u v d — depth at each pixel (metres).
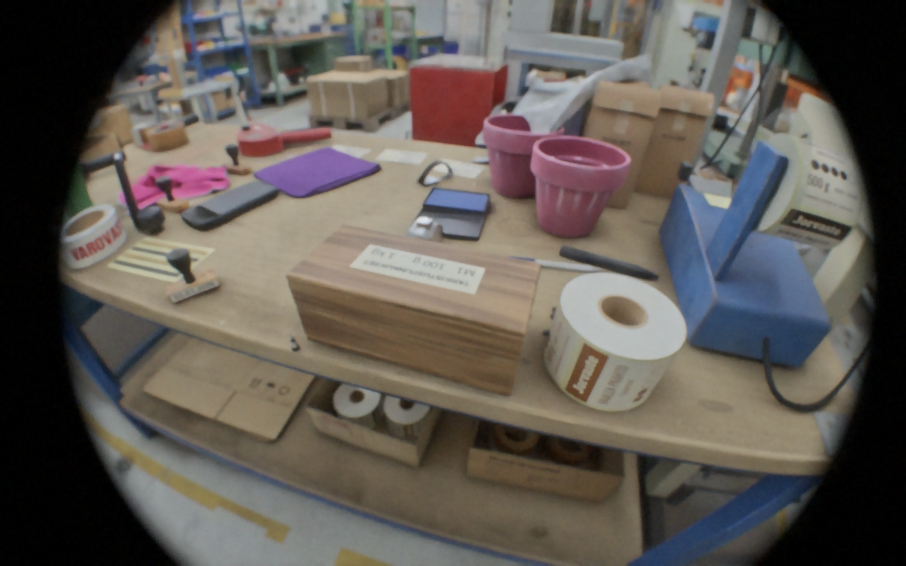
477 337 0.289
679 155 0.653
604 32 1.592
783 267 0.372
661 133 0.640
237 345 0.378
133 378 0.995
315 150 0.776
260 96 5.063
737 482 1.048
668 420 0.312
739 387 0.342
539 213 0.563
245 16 4.341
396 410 0.910
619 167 0.466
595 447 0.930
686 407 0.323
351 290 0.299
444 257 0.344
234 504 0.938
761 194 0.291
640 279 0.481
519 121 0.676
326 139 0.893
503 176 0.636
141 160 0.777
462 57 8.433
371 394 0.943
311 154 0.762
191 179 0.644
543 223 0.563
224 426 0.914
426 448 0.915
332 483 0.826
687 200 0.467
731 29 0.589
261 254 0.484
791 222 0.278
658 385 0.343
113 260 0.456
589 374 0.299
